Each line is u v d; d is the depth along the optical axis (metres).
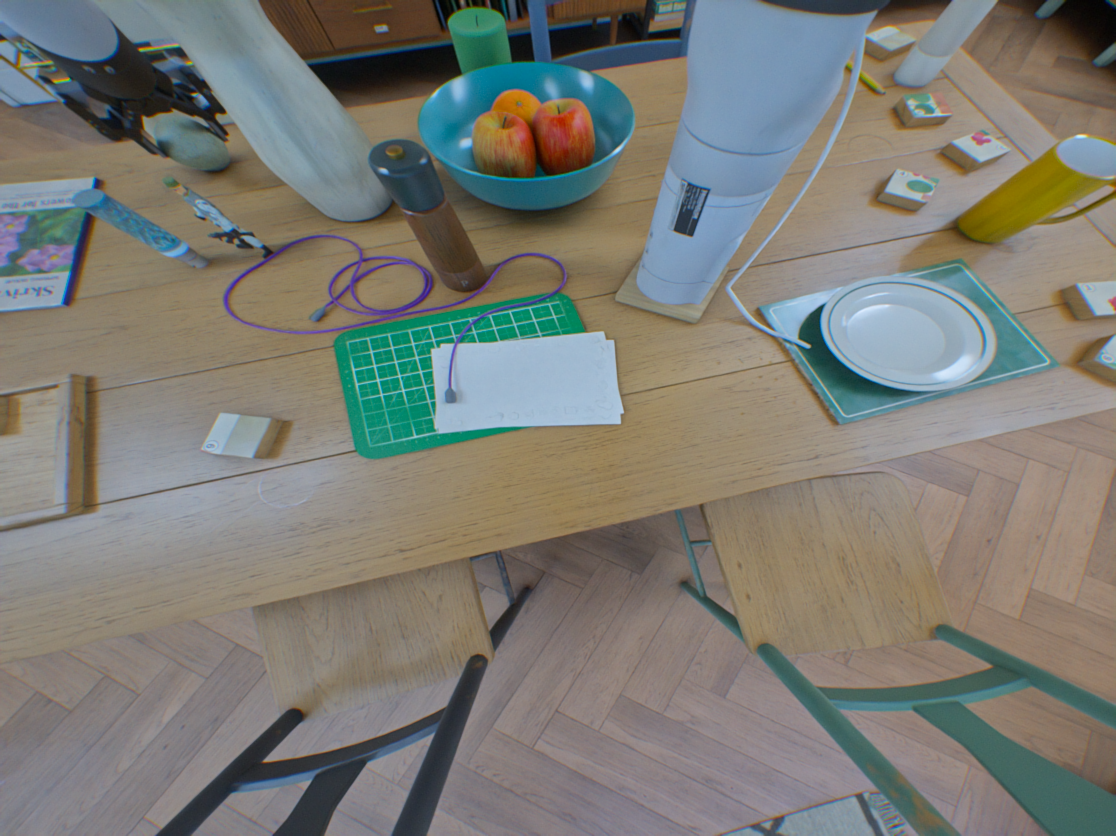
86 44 0.273
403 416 0.349
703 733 0.893
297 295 0.392
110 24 0.280
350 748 0.442
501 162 0.350
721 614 0.699
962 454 1.094
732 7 0.152
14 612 0.303
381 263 0.404
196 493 0.331
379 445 0.341
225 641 0.953
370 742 0.443
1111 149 0.334
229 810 0.851
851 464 0.338
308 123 0.312
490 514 0.325
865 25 0.143
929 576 0.579
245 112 0.297
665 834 0.837
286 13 1.228
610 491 0.331
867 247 0.410
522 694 0.917
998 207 0.375
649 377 0.364
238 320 0.380
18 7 0.243
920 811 0.299
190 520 0.324
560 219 0.422
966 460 1.088
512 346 0.369
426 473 0.336
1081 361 0.363
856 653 0.942
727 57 0.167
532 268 0.402
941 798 0.855
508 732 0.894
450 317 0.381
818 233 0.415
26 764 0.878
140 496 0.331
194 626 0.963
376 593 0.574
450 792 0.860
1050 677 0.429
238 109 0.296
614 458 0.340
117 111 0.350
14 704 0.913
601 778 0.867
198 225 0.421
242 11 0.248
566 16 1.399
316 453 0.342
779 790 0.860
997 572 0.998
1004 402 0.355
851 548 0.592
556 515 0.325
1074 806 0.311
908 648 0.945
